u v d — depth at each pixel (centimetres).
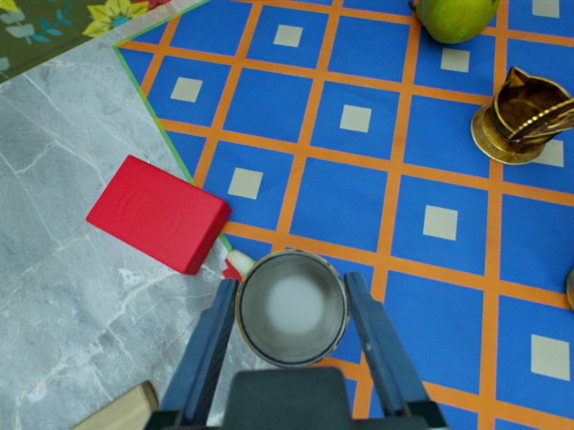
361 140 29.7
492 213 27.0
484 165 28.3
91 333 25.6
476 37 32.7
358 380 23.6
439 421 9.6
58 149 31.0
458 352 23.9
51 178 30.0
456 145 29.1
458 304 24.9
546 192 27.3
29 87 33.5
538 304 24.6
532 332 24.0
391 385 11.2
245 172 29.2
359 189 28.2
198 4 35.8
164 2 36.1
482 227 26.7
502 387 23.0
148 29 35.0
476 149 28.9
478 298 25.0
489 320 24.4
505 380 23.2
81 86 33.2
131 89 32.8
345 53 32.8
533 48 31.9
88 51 34.6
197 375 12.1
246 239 27.3
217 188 28.8
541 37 32.3
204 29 34.7
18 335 25.8
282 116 30.8
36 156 30.9
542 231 26.3
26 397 24.4
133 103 32.2
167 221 25.0
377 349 13.0
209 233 25.1
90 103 32.5
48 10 30.7
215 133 30.6
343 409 7.1
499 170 28.1
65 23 32.4
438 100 30.6
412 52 32.5
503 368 23.4
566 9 33.3
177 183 25.8
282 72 32.4
